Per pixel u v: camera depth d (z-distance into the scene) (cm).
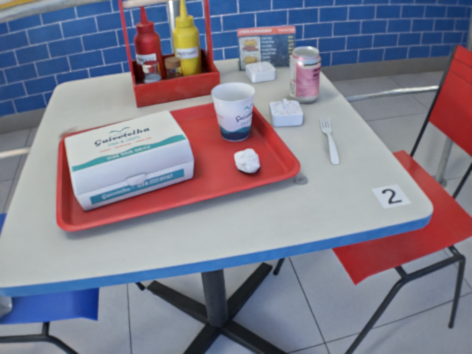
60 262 56.7
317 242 58.7
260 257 58.3
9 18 101.3
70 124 89.1
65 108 95.7
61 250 58.6
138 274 55.8
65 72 226.5
